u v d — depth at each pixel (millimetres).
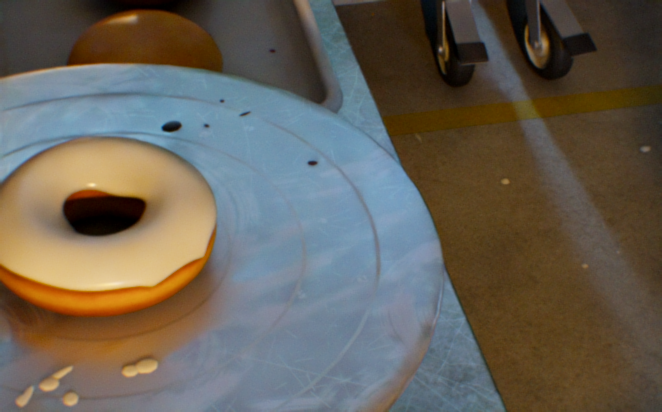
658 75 2461
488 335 1976
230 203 626
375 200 632
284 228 616
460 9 2333
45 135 657
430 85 2412
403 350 564
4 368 548
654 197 2215
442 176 2232
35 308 573
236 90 689
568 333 1985
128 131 662
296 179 641
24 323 567
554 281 2063
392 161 654
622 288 2058
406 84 2412
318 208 626
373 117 818
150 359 554
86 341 561
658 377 1930
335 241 611
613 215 2179
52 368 549
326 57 817
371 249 608
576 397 1897
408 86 2407
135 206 597
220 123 669
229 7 891
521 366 1935
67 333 564
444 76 2396
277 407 539
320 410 539
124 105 676
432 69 2447
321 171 646
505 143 2301
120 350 558
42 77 690
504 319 2001
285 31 868
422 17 2567
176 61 785
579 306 2027
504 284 2054
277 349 562
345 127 671
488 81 2428
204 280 589
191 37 802
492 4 2608
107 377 547
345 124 673
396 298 586
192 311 576
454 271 2071
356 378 552
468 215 2165
